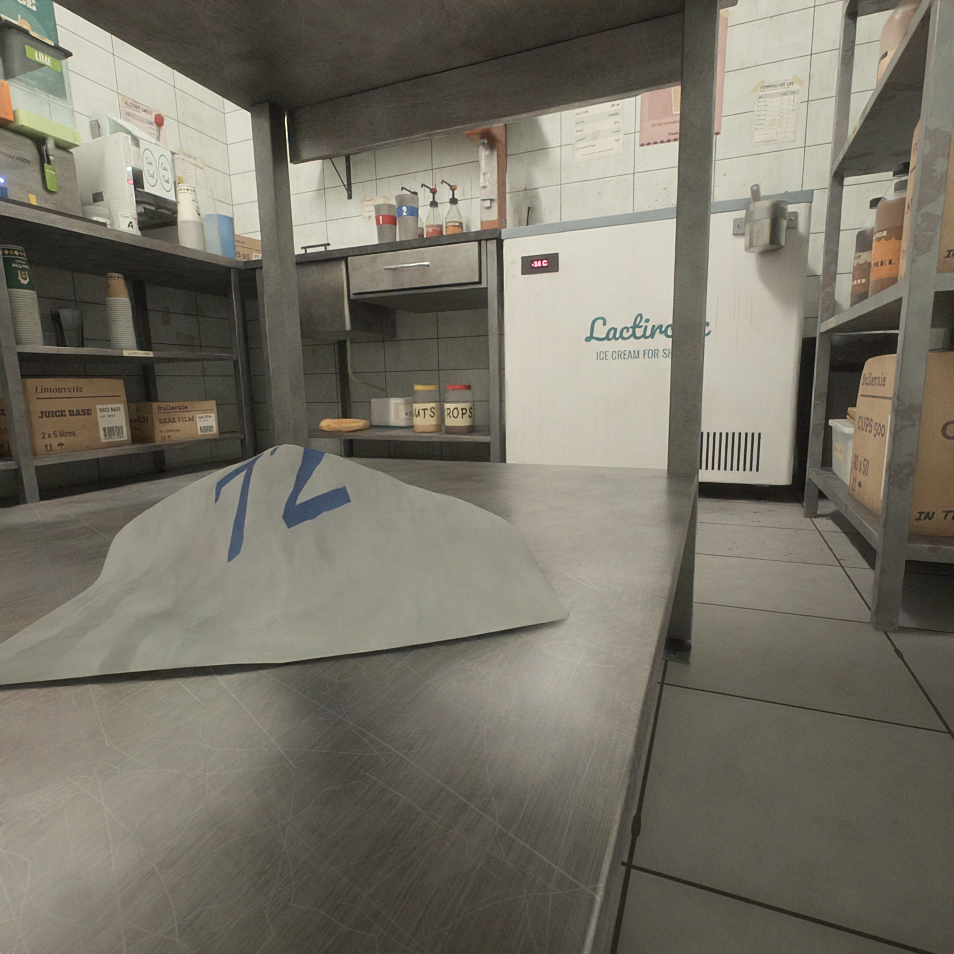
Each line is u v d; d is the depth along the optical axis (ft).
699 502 5.875
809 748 1.961
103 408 6.381
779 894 1.411
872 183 6.550
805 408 5.964
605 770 0.611
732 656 2.619
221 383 9.965
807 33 6.552
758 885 1.437
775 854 1.529
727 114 6.979
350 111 2.973
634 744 0.656
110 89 7.955
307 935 0.434
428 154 8.504
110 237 6.004
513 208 8.155
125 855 0.513
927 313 2.562
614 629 0.956
